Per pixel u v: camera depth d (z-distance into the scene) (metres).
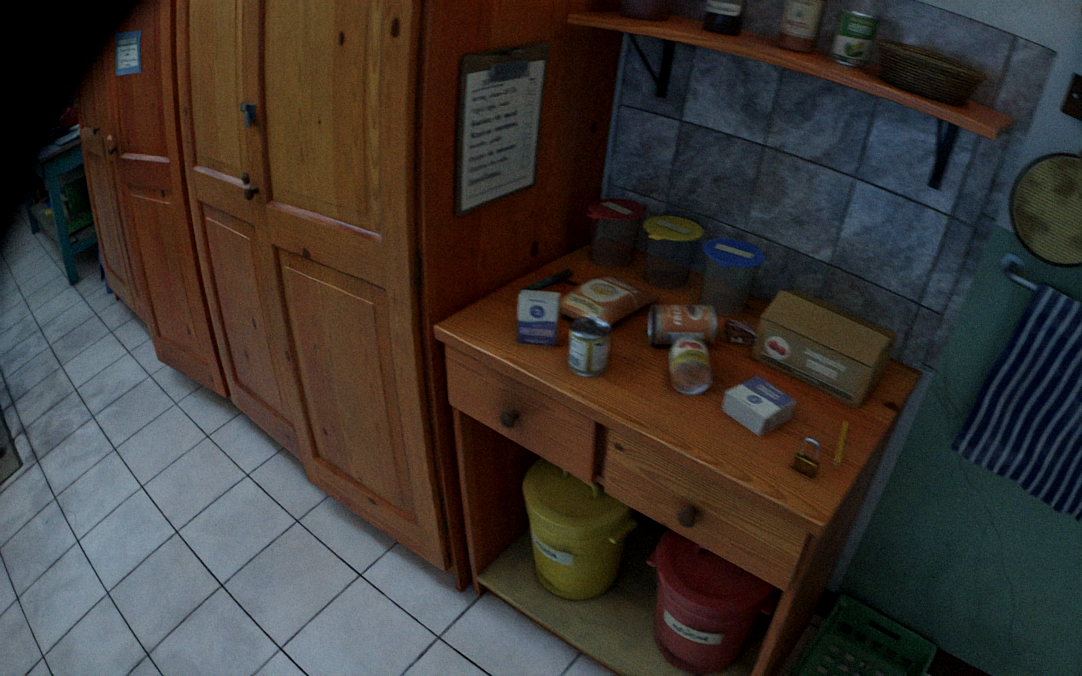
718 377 1.266
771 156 1.296
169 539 1.675
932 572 1.742
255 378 1.775
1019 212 1.103
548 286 1.389
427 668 1.652
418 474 1.523
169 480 1.823
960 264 1.252
